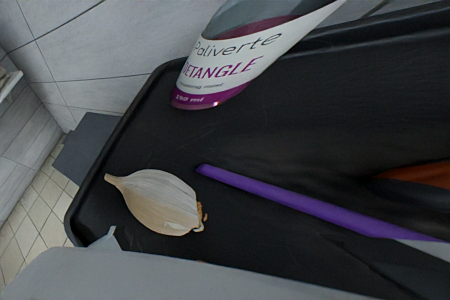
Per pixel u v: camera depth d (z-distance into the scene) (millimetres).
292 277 108
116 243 98
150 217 110
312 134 133
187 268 51
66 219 170
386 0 203
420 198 99
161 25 279
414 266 51
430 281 50
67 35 400
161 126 185
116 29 320
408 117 123
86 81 509
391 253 54
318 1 118
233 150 144
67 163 314
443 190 96
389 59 140
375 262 53
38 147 1166
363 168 118
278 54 122
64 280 68
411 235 98
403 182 101
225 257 119
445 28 137
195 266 51
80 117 815
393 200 104
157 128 186
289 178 125
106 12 307
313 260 108
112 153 198
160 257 58
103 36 346
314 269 107
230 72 132
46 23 412
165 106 196
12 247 1046
